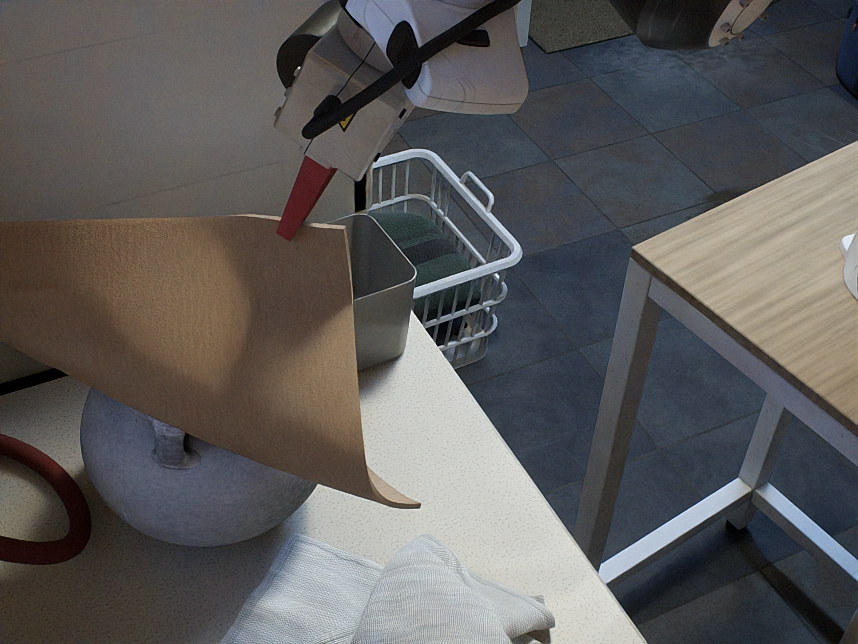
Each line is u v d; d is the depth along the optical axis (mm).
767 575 2002
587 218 2734
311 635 862
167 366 742
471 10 580
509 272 2577
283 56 643
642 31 586
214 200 1034
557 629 880
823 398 1168
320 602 881
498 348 2396
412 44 562
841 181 1448
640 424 2254
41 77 884
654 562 2015
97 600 883
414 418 1035
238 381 743
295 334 755
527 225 2705
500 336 2423
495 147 2937
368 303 1011
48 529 930
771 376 1223
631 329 1396
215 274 757
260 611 871
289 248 762
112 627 866
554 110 3076
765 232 1365
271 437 738
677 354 2403
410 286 1025
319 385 745
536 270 2586
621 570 1835
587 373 2352
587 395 2307
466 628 817
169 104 951
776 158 2951
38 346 769
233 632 862
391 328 1052
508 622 848
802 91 3200
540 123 3027
